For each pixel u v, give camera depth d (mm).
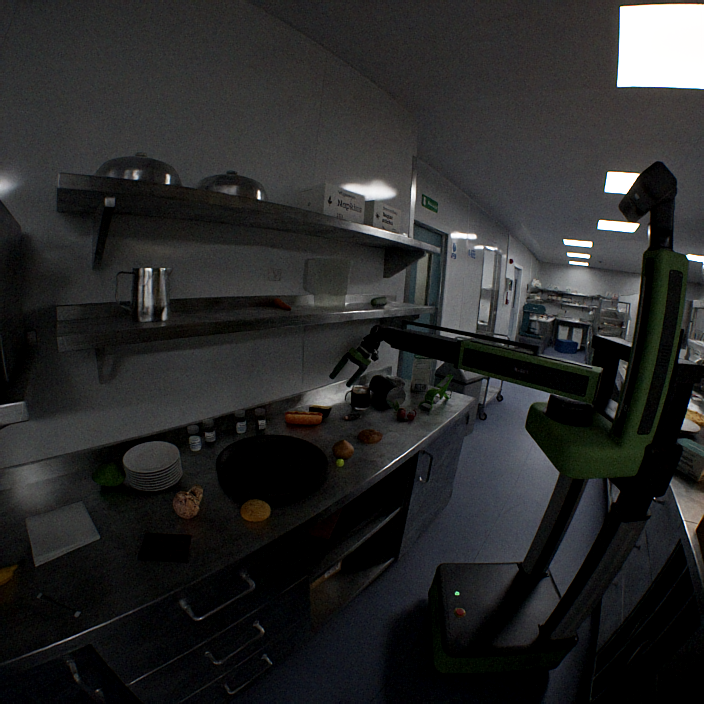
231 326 814
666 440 580
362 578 1226
